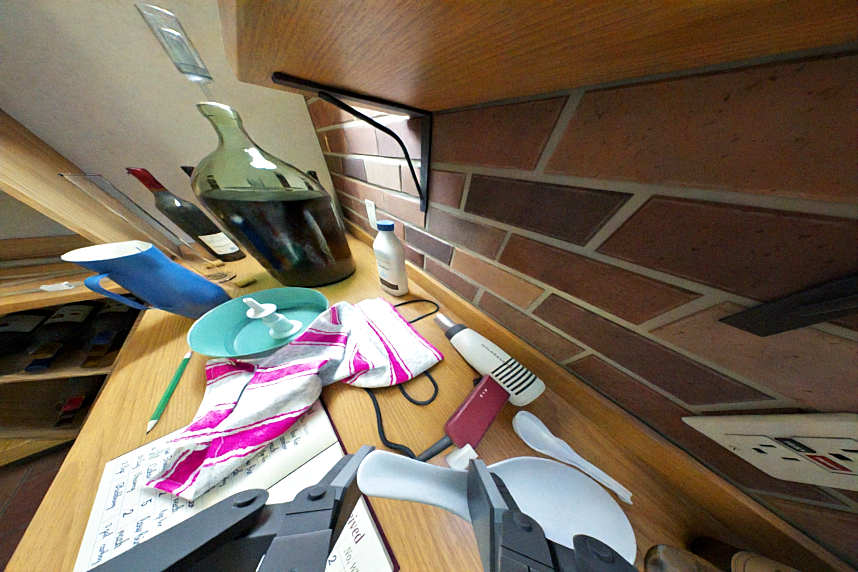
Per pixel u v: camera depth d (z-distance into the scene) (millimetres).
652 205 147
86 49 386
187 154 544
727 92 106
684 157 126
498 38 98
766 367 142
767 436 156
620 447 264
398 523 194
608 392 259
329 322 328
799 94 93
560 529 92
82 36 376
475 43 103
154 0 386
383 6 84
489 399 264
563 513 98
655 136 130
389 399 293
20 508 630
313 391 259
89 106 428
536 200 210
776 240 115
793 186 104
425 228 417
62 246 543
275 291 389
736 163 113
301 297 415
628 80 130
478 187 258
